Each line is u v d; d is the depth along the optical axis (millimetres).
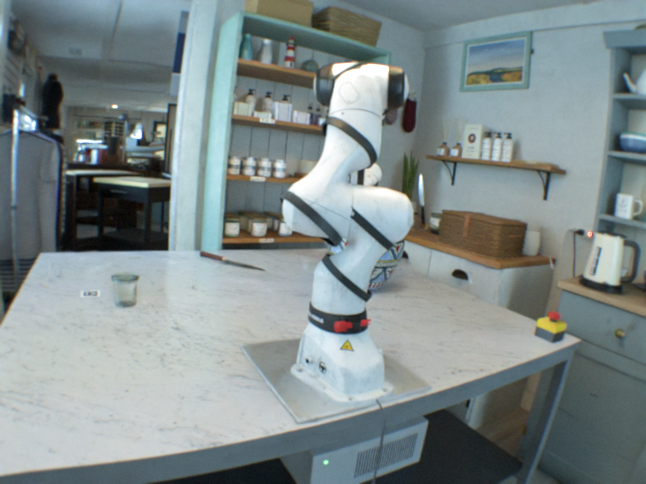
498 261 1692
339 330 760
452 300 1465
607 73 1653
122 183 2785
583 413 1387
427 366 928
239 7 1968
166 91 6552
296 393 746
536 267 1846
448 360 968
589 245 1803
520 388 2049
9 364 665
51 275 1212
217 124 1899
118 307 1049
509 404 2023
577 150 1835
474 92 2364
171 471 558
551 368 1515
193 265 1556
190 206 2068
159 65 4450
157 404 657
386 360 923
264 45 1908
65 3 2282
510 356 1013
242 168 1949
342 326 763
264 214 2296
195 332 971
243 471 1175
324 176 760
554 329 1114
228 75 1778
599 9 1607
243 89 2069
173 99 7561
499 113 2222
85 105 8385
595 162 1757
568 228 1898
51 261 1360
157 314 1045
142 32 3130
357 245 777
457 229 1886
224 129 1804
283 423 662
